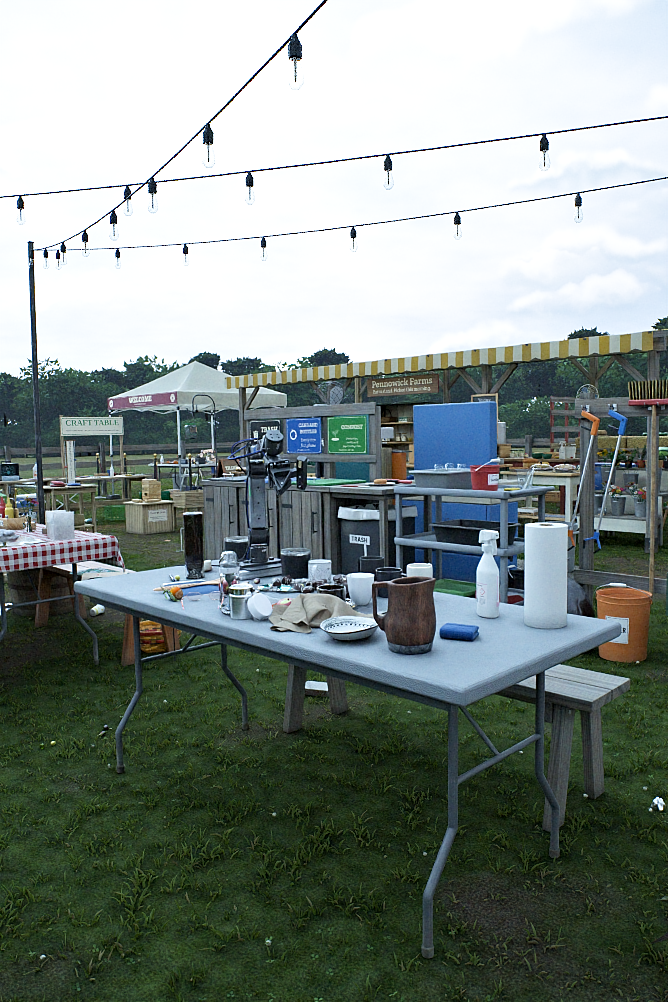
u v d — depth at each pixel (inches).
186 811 101.58
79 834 95.54
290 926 76.70
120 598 103.71
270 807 102.47
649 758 114.61
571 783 107.31
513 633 79.92
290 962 71.16
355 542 218.78
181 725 132.75
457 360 357.56
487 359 346.13
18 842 93.47
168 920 76.45
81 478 455.26
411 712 137.15
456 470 209.49
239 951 72.85
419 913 78.44
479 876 84.95
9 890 83.05
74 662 169.76
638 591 170.11
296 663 80.11
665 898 63.10
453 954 71.49
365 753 119.70
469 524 206.08
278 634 81.56
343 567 223.19
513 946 72.64
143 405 595.82
